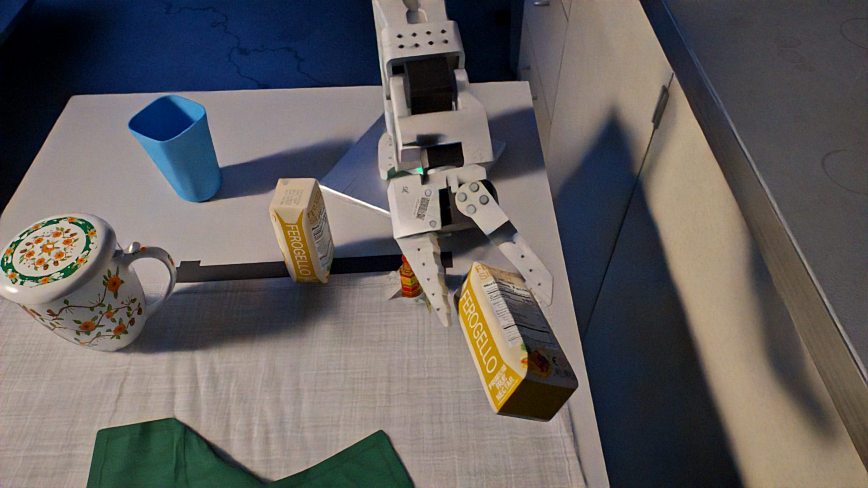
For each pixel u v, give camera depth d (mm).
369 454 466
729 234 544
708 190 582
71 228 466
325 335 536
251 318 549
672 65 591
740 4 601
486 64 2079
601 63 921
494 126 717
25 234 464
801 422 447
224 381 509
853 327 363
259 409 493
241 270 585
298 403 495
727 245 549
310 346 529
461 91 388
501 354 323
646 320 771
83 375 515
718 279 569
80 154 697
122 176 673
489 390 326
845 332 362
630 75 792
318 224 517
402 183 377
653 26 636
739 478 545
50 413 493
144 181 667
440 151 380
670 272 685
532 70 1531
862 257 397
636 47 765
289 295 564
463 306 373
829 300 376
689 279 634
